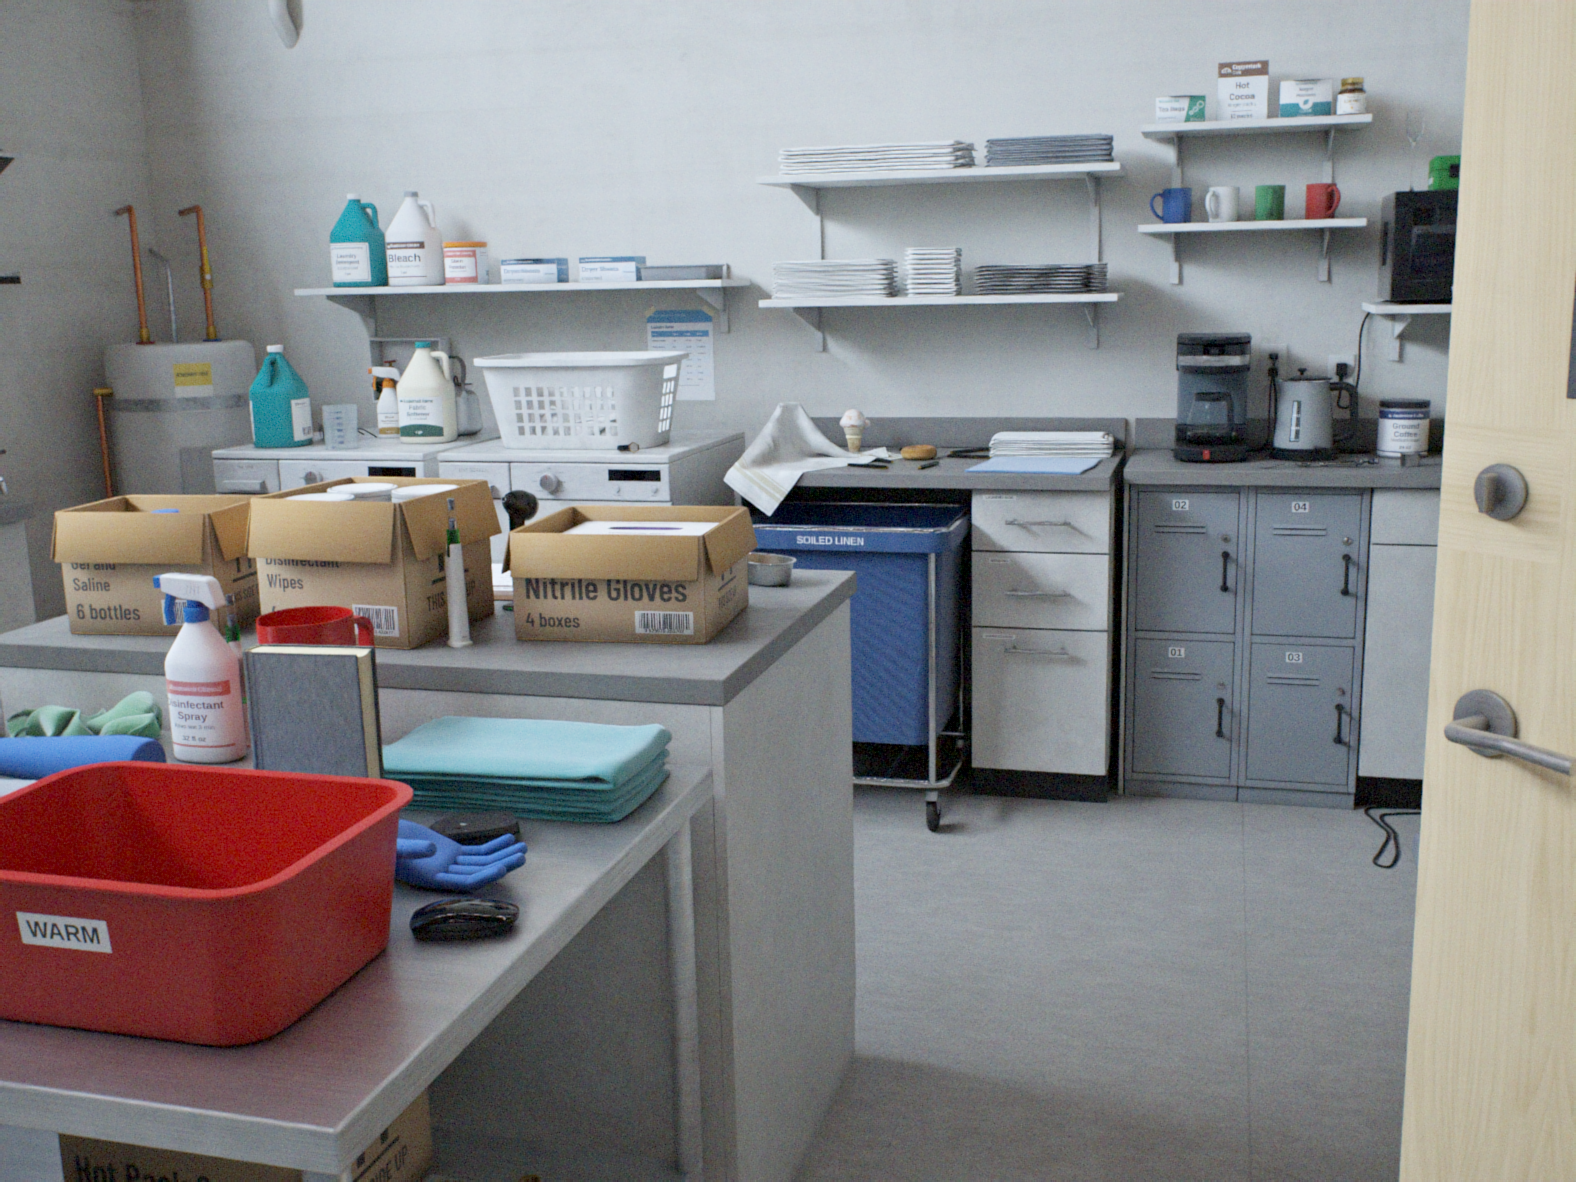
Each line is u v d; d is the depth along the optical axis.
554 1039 2.207
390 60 4.883
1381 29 4.114
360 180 4.991
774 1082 2.338
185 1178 1.887
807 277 4.384
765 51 4.562
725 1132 2.162
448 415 4.503
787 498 4.420
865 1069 2.819
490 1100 2.258
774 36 4.546
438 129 4.885
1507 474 1.398
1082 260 4.436
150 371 4.705
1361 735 4.033
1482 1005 1.496
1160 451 4.409
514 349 4.963
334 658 1.733
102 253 4.989
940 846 3.904
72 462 4.888
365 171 4.980
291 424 4.450
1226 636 4.085
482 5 4.766
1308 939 3.319
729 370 4.784
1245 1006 3.025
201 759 2.075
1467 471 1.438
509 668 2.108
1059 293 4.194
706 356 4.793
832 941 2.670
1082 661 4.054
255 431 4.461
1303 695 4.062
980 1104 2.692
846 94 4.523
